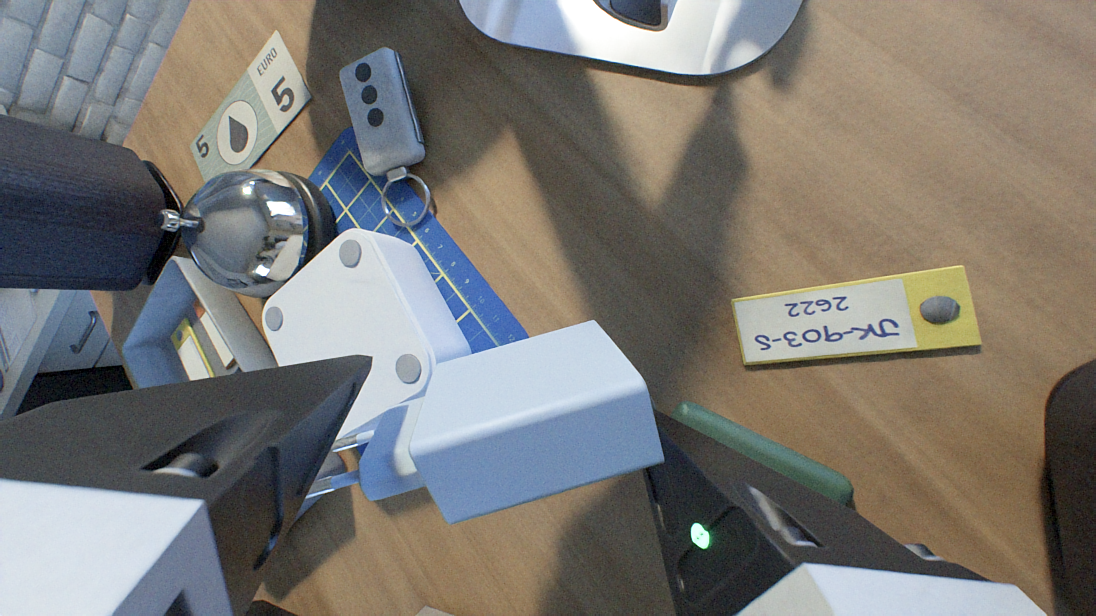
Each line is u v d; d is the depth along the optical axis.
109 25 1.103
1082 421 0.092
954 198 0.118
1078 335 0.108
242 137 0.260
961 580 0.062
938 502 0.121
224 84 0.269
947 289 0.117
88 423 0.053
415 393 0.160
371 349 0.169
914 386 0.123
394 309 0.163
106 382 2.068
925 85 0.120
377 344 0.168
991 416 0.116
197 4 0.280
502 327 0.180
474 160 0.187
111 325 0.347
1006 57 0.113
